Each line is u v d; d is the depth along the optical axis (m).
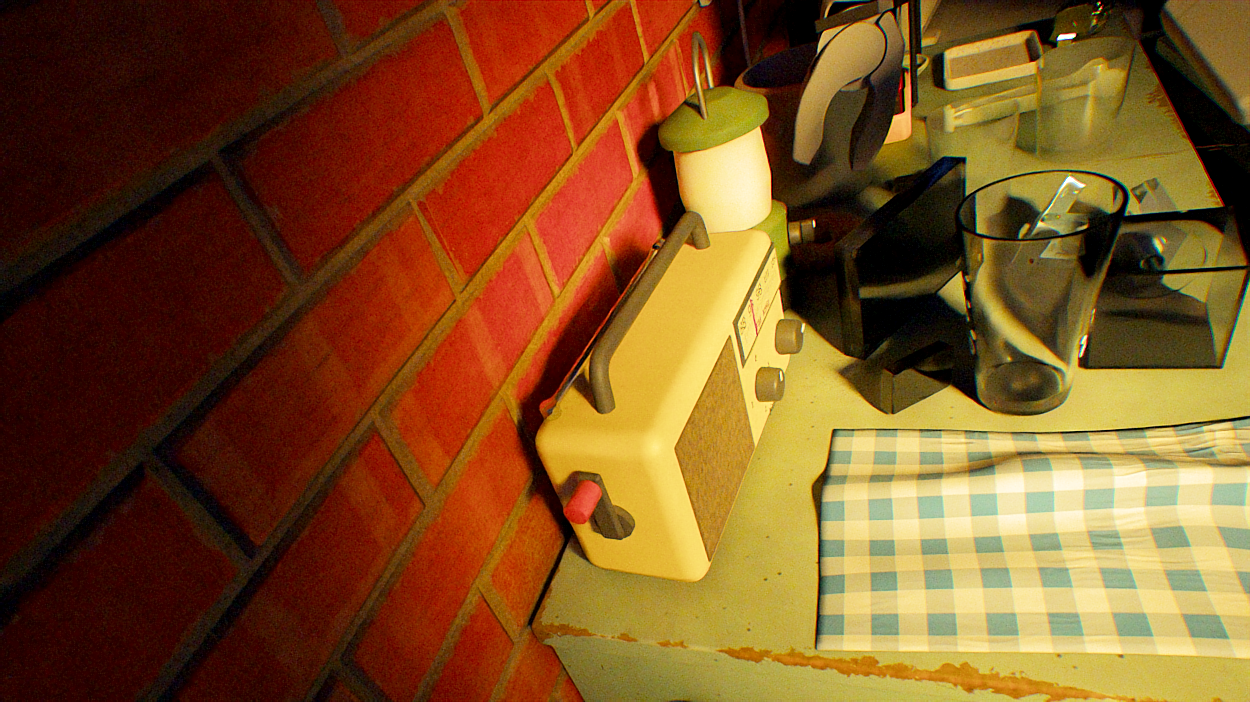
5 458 0.227
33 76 0.233
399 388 0.398
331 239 0.349
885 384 0.529
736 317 0.485
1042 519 0.437
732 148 0.593
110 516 0.256
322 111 0.343
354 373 0.363
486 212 0.466
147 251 0.268
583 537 0.487
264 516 0.315
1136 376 0.498
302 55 0.331
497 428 0.480
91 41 0.248
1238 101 0.280
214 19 0.291
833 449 0.537
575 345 0.578
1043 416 0.499
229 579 0.300
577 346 0.582
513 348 0.496
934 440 0.512
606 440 0.417
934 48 1.076
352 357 0.362
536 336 0.531
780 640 0.438
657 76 0.734
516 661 0.505
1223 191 1.989
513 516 0.504
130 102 0.261
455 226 0.437
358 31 0.363
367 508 0.372
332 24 0.352
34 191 0.233
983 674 0.384
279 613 0.323
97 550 0.252
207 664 0.291
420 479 0.414
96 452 0.252
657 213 0.737
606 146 0.628
